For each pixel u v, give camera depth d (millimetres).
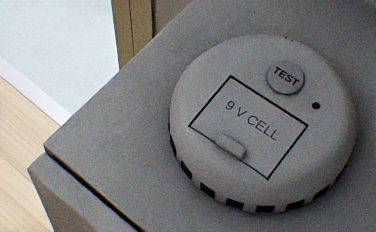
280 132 428
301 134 444
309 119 431
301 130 429
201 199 446
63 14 1644
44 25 1630
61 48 1604
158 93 478
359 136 467
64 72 1577
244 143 424
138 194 447
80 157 457
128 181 451
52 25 1630
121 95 477
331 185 445
